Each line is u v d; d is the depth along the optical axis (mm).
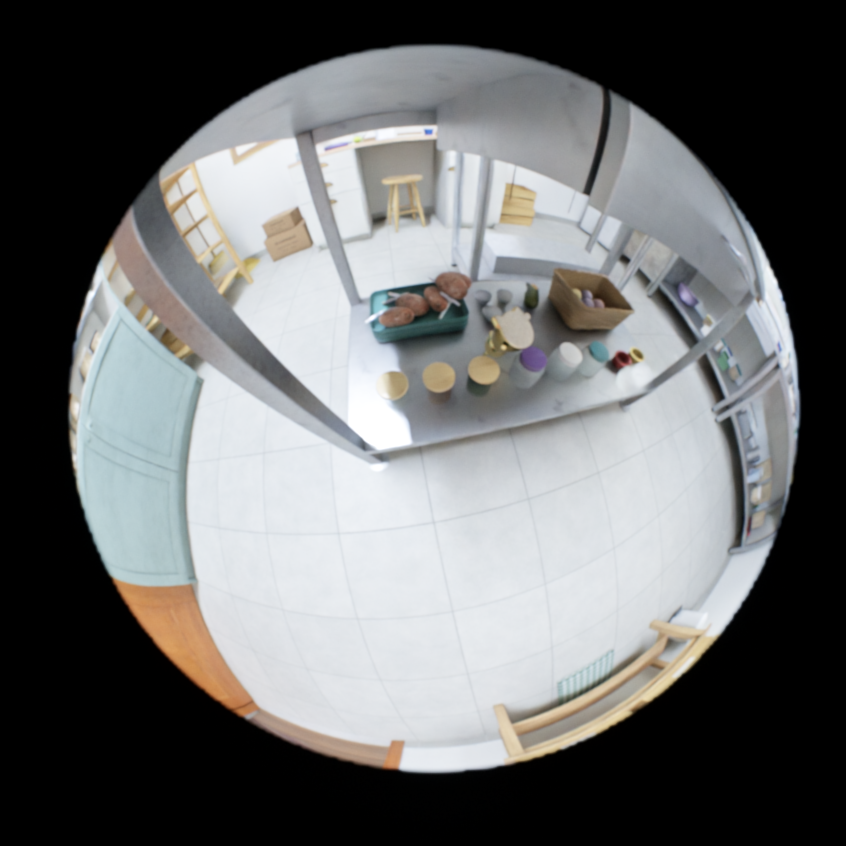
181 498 577
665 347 963
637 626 355
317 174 279
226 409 806
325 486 685
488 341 581
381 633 477
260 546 577
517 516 642
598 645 368
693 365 920
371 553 600
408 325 591
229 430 763
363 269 1173
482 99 63
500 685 347
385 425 542
